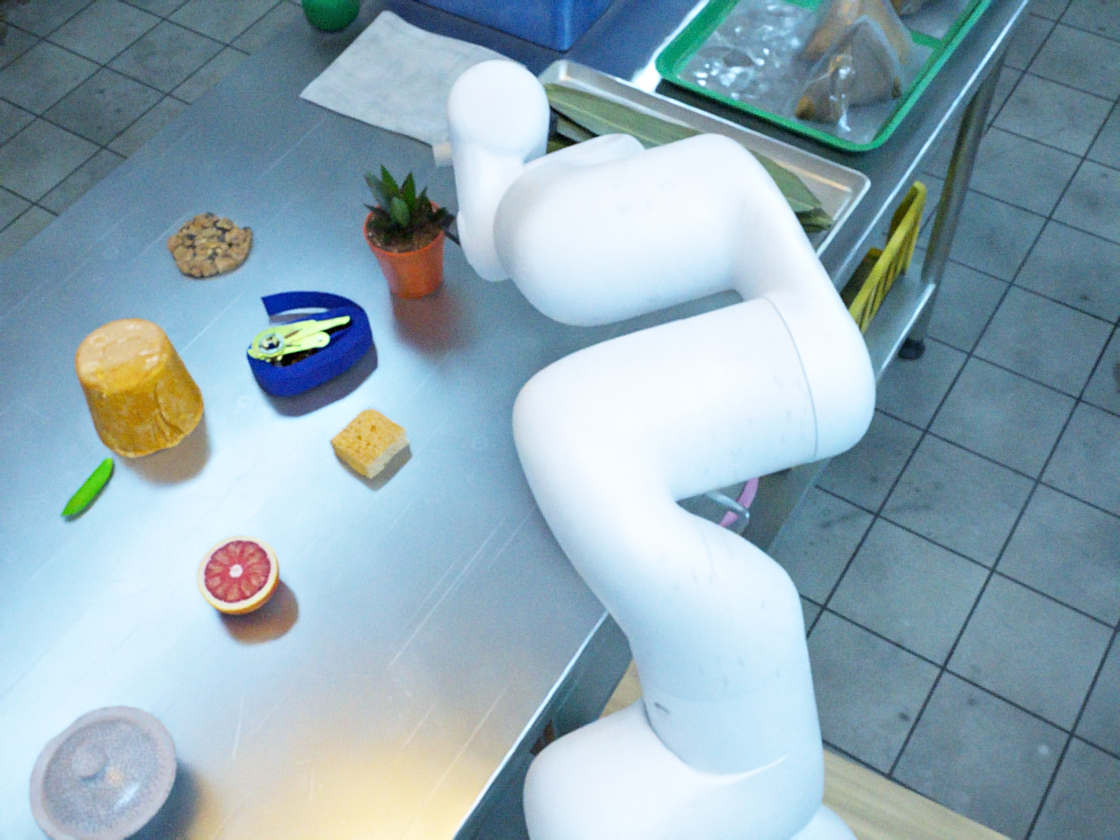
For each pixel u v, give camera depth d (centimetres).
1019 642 197.1
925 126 148.0
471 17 162.7
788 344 59.2
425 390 127.9
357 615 113.0
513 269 67.7
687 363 59.0
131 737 100.3
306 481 121.9
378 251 128.8
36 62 294.3
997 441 219.7
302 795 103.4
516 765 107.1
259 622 113.0
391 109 152.2
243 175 148.0
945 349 232.3
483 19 161.7
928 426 222.2
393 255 128.1
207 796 103.7
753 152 140.6
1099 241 246.6
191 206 145.3
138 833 102.1
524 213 66.6
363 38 160.9
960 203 200.7
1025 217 251.3
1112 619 198.8
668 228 64.9
